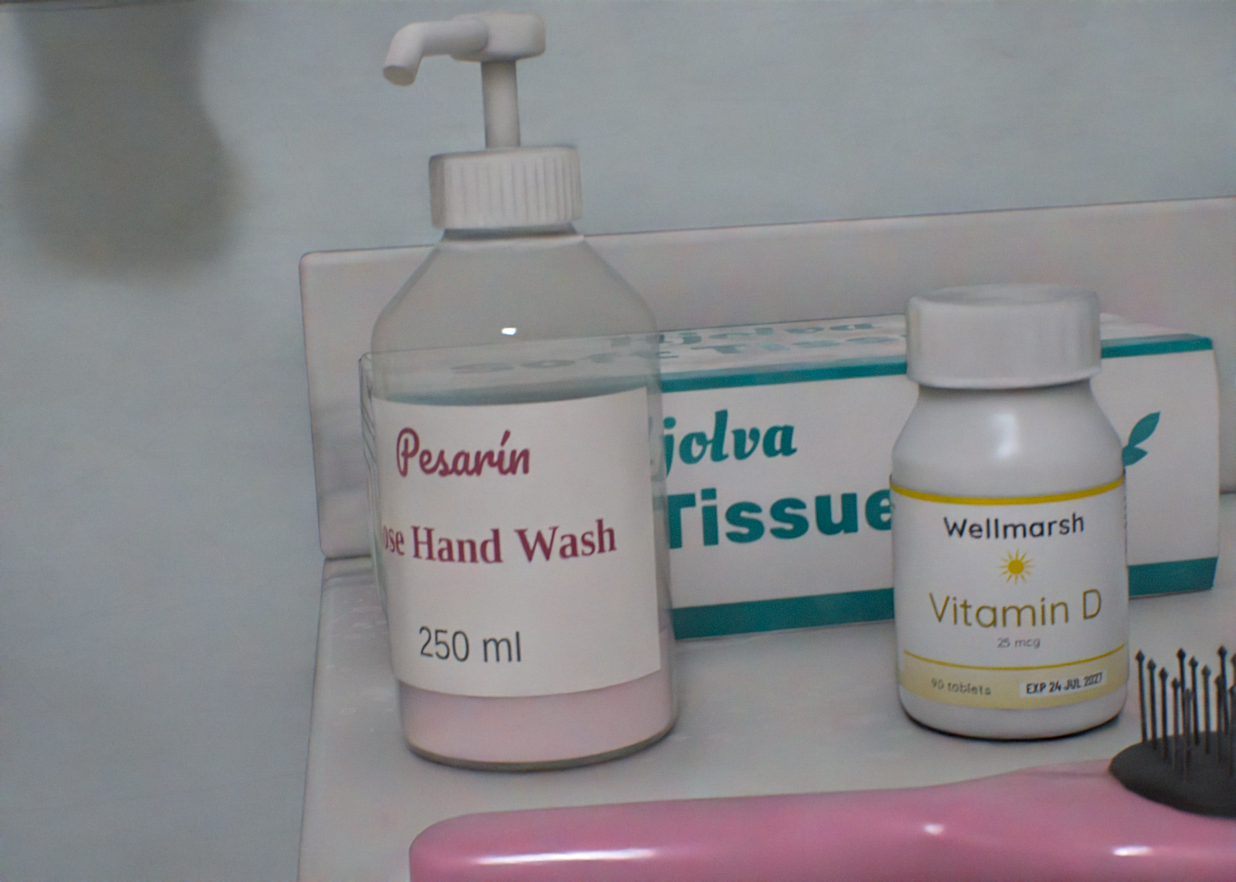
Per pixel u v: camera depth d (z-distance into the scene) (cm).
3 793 78.5
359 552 74.4
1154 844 39.9
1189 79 78.7
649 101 76.9
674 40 76.6
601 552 50.1
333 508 74.0
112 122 75.2
